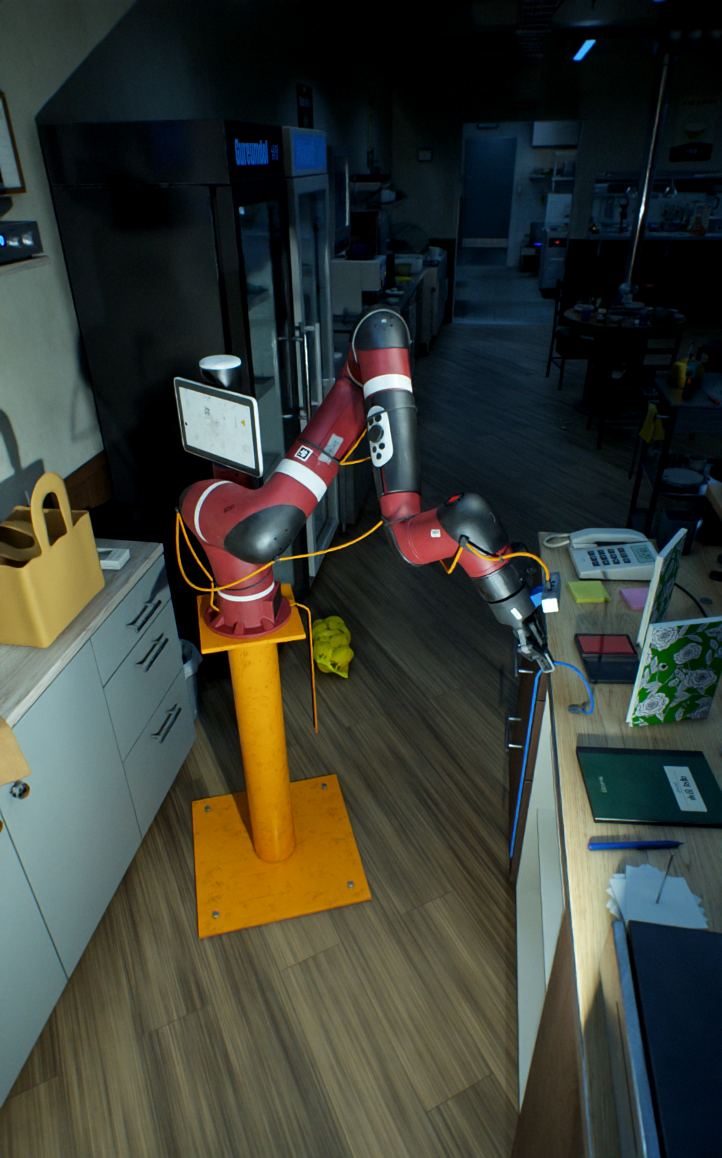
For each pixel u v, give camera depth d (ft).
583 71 24.306
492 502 14.137
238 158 6.508
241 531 4.447
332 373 11.099
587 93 24.594
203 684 9.364
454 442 17.104
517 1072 5.360
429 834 7.251
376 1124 5.081
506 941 6.255
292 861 6.944
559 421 18.331
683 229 31.984
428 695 9.118
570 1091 2.827
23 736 4.885
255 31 11.803
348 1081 5.320
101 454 8.041
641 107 24.536
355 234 16.717
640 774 3.718
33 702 4.960
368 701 9.032
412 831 7.286
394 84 25.410
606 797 3.588
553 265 32.993
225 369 4.548
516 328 28.086
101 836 6.083
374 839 7.206
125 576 6.279
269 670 5.783
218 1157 4.923
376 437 4.077
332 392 4.745
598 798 3.583
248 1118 5.122
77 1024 5.693
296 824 7.329
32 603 5.159
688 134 24.692
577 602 5.212
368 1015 5.729
